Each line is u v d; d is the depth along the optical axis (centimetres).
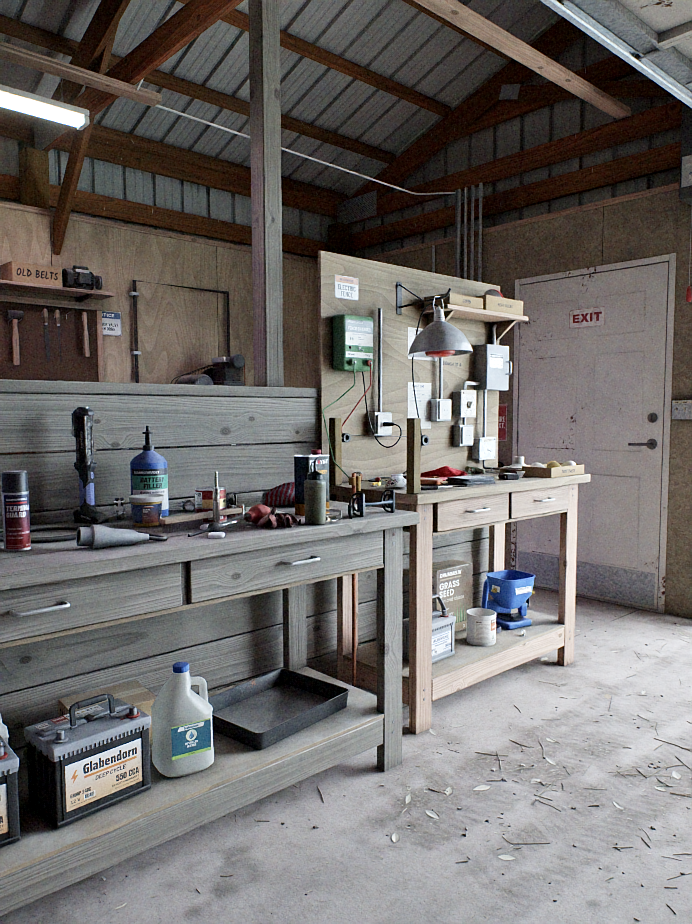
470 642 299.5
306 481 205.2
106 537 169.3
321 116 510.6
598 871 181.5
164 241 497.0
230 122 495.6
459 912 166.8
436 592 306.7
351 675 283.5
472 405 338.3
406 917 165.2
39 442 210.5
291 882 177.7
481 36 335.0
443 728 264.2
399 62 474.1
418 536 253.4
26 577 147.6
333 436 277.5
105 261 469.2
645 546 420.2
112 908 168.6
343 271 285.4
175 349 507.5
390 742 233.1
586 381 442.2
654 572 417.0
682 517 403.3
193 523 199.4
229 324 531.8
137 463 215.0
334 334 281.5
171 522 193.1
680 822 203.1
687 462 399.5
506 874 180.5
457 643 300.7
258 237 273.1
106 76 343.2
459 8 313.5
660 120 411.5
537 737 256.6
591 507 444.4
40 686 215.1
